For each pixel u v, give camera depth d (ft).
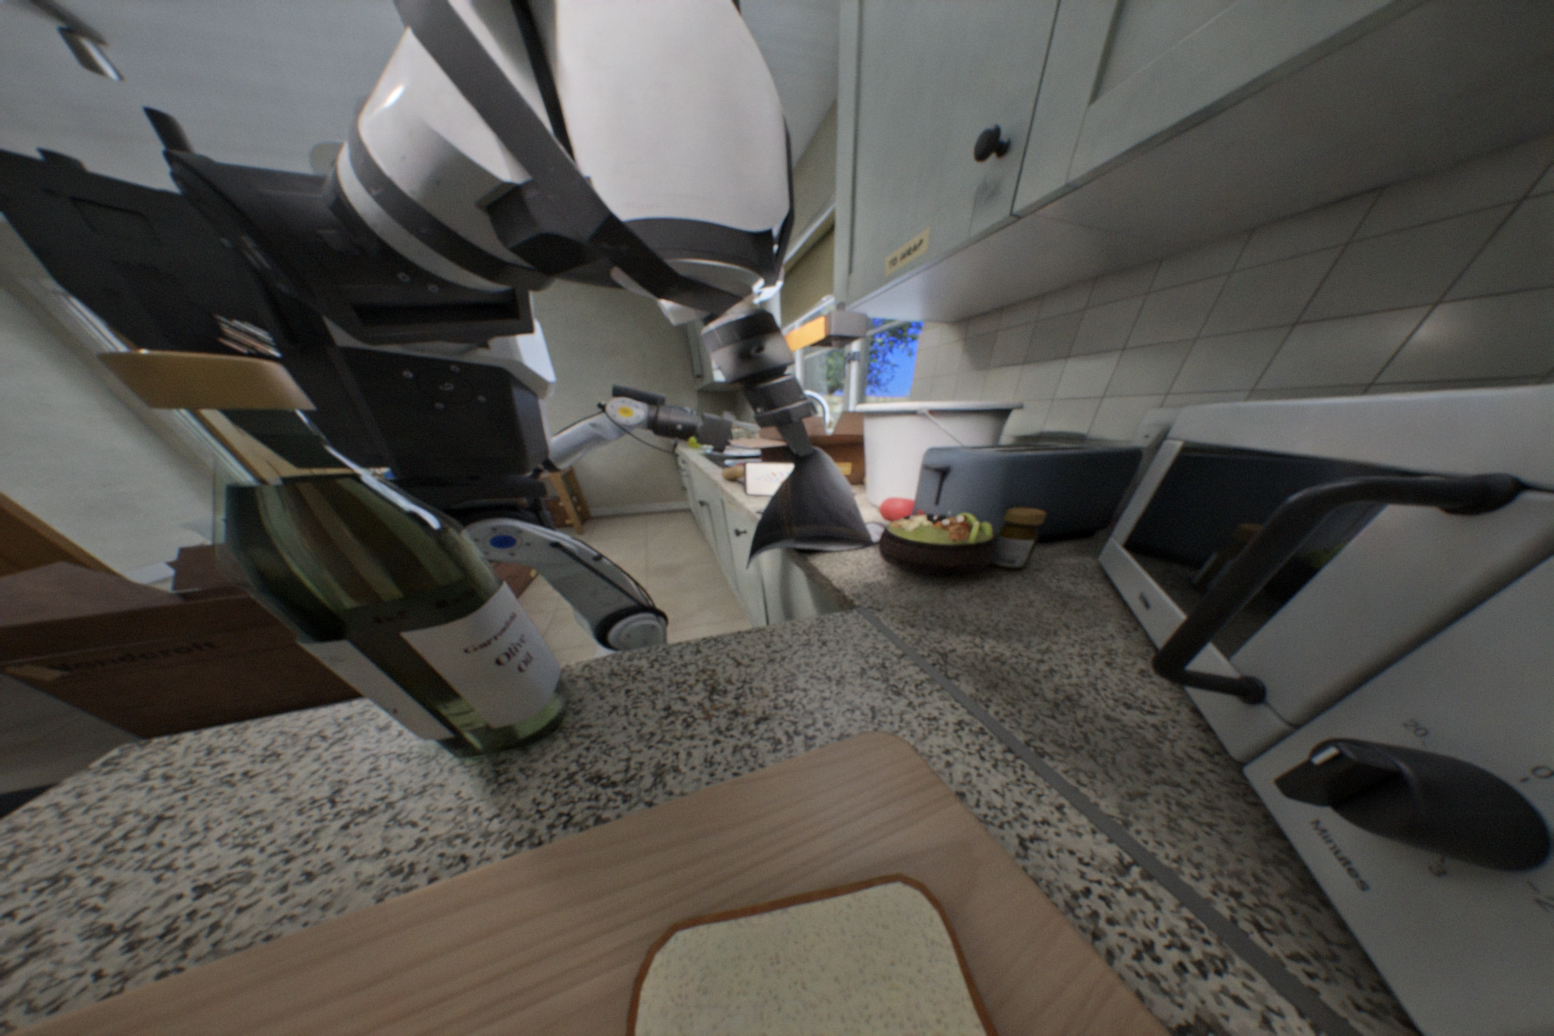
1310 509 0.472
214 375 0.367
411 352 1.212
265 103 3.755
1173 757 0.699
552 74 0.477
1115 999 0.377
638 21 0.420
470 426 1.430
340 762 0.702
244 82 3.521
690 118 0.477
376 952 0.415
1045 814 0.601
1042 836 0.569
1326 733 0.513
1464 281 1.199
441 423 1.373
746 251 0.600
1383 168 1.190
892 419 2.148
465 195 0.555
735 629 5.288
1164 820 0.590
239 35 3.093
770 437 4.017
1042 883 0.512
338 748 0.733
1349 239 1.364
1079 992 0.382
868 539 1.794
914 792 0.586
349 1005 0.377
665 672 0.944
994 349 2.791
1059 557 1.689
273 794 0.643
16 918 0.484
